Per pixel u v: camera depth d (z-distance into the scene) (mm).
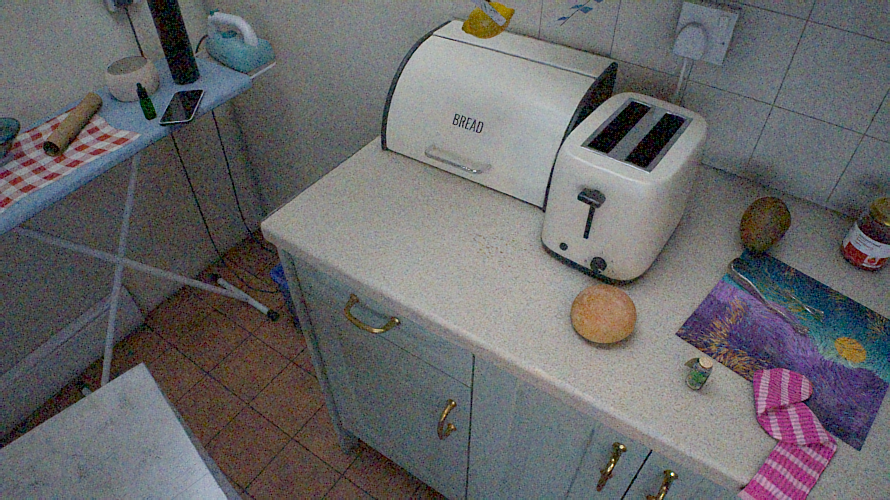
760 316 781
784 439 640
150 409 699
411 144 1040
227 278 2091
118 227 1728
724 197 977
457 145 985
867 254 823
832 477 611
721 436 654
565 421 831
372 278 846
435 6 1199
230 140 1981
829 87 843
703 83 962
